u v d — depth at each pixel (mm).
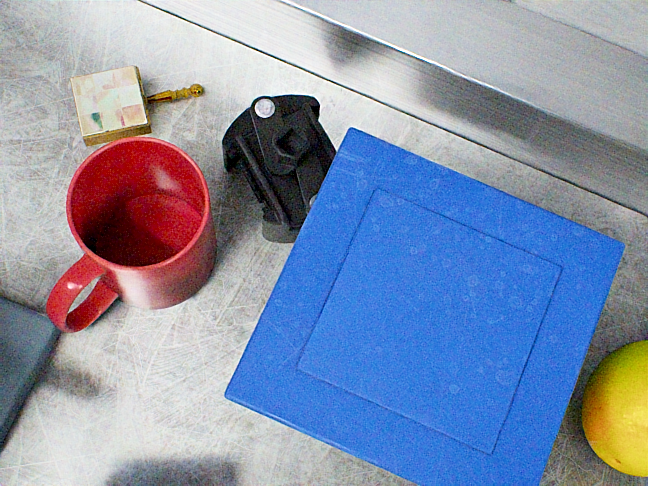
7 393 632
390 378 542
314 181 656
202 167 705
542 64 653
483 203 575
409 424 537
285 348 545
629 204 710
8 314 646
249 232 694
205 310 676
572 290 563
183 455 649
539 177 717
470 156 719
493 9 662
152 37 731
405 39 652
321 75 727
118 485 641
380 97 720
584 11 647
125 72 702
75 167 700
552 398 546
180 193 681
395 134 720
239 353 670
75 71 720
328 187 572
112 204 679
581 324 558
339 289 554
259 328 547
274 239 685
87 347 665
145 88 719
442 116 707
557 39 659
